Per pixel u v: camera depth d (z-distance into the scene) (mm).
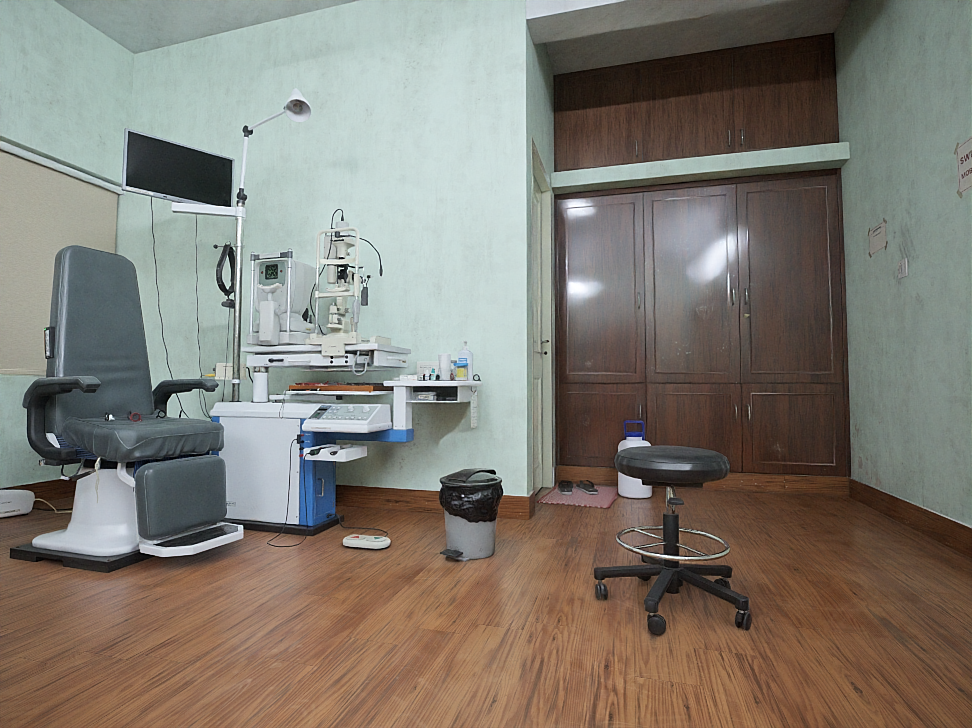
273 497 2488
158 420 2229
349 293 2475
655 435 3571
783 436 3353
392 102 3040
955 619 1514
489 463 2778
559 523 2629
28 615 1530
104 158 3420
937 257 2299
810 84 3401
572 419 3733
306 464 2448
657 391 3582
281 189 3227
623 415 3637
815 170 3368
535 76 3123
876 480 2905
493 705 1119
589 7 2745
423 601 1668
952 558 2059
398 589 1766
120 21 3295
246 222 3289
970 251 2071
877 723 1046
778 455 3356
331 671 1251
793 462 3330
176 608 1598
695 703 1123
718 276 3507
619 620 1532
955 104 2143
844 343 3277
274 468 2494
